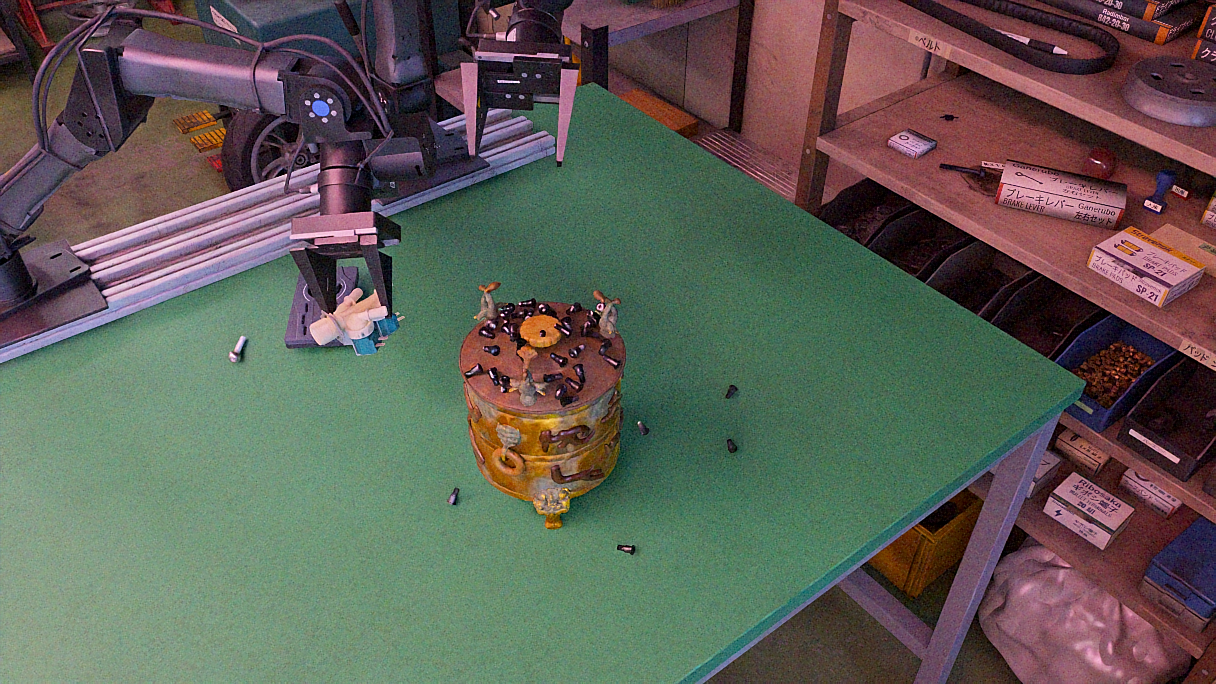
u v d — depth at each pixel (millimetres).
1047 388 1236
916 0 1438
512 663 944
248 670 936
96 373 1240
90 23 1060
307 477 1116
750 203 1543
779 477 1122
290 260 1421
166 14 1070
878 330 1317
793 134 2262
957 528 1932
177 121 3113
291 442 1156
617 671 939
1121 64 1314
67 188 3087
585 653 953
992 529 1419
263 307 1341
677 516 1079
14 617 977
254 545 1045
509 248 1448
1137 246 1347
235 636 963
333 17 2786
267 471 1122
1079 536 1576
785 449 1155
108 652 949
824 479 1121
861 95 2056
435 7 2967
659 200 1547
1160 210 1455
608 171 1609
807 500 1098
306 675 933
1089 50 1345
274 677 931
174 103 3505
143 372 1243
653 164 1627
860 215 1808
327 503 1088
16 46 3495
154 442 1154
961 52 1344
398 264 1416
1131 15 1372
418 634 967
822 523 1074
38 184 1144
